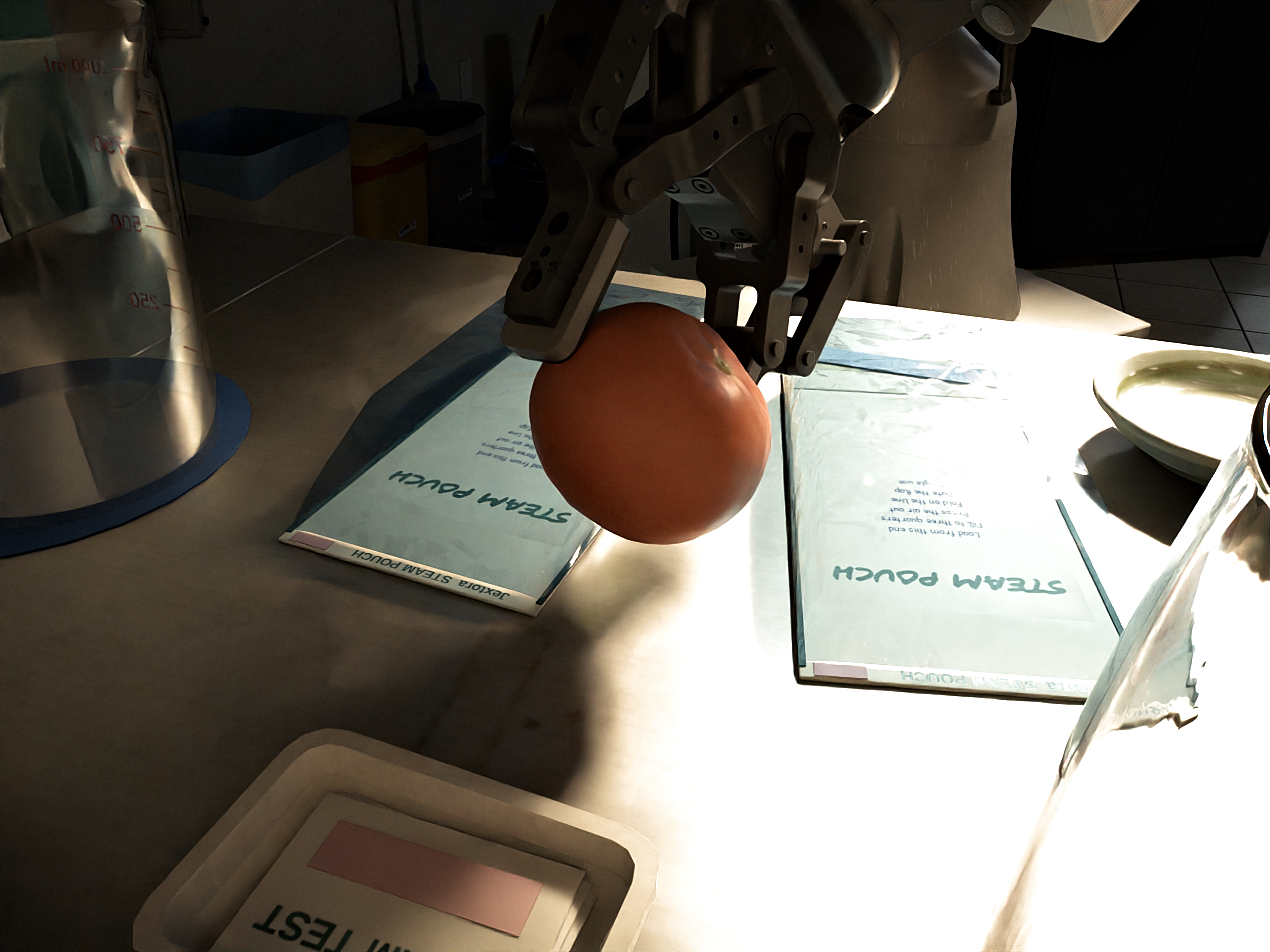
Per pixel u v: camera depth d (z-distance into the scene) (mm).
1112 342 440
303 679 256
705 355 240
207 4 2296
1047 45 2676
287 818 213
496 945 186
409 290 486
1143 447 334
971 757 236
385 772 216
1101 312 880
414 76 3182
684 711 248
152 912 184
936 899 203
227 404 381
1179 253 3182
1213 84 2805
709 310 302
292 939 187
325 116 2314
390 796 218
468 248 3022
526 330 237
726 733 241
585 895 197
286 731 241
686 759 234
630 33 225
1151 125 2835
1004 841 216
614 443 225
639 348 229
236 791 225
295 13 2589
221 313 459
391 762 215
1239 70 2798
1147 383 378
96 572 293
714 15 248
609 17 222
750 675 259
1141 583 293
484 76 3627
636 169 235
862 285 811
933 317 463
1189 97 2812
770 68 258
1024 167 2838
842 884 206
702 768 232
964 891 205
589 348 232
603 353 229
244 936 187
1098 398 348
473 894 195
